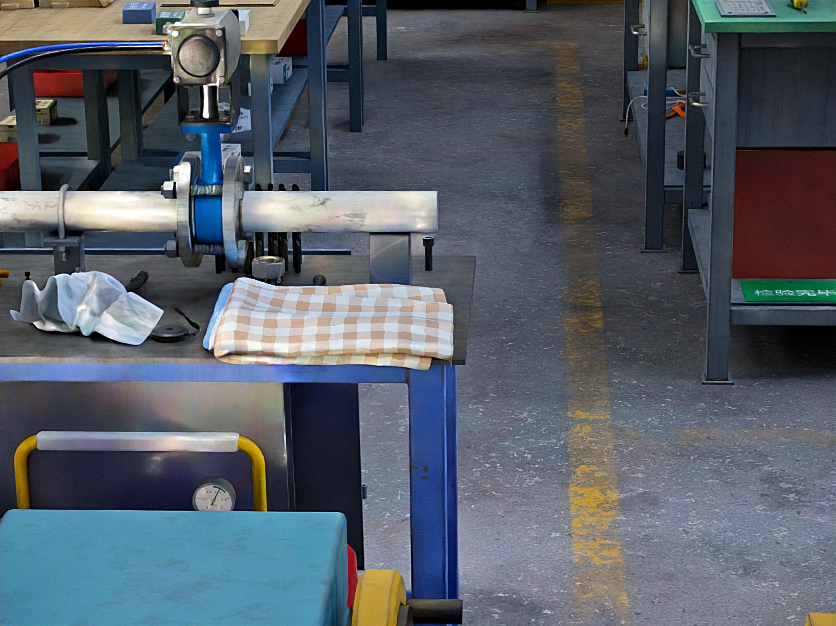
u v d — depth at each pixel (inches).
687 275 227.48
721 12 186.80
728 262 191.61
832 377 196.19
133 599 55.33
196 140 252.81
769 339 206.82
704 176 239.34
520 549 160.65
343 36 363.32
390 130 294.99
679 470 175.18
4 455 141.19
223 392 138.44
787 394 192.04
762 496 169.74
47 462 141.22
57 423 140.01
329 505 149.11
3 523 60.17
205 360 114.19
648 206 234.61
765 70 188.19
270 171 194.68
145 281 127.79
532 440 182.09
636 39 295.10
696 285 224.00
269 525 59.77
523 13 382.33
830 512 166.51
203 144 122.25
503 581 155.32
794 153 197.98
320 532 59.26
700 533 163.01
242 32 191.58
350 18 289.30
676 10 229.90
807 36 185.21
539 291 222.76
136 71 244.89
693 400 190.90
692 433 183.13
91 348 115.99
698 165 224.84
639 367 199.57
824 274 201.37
